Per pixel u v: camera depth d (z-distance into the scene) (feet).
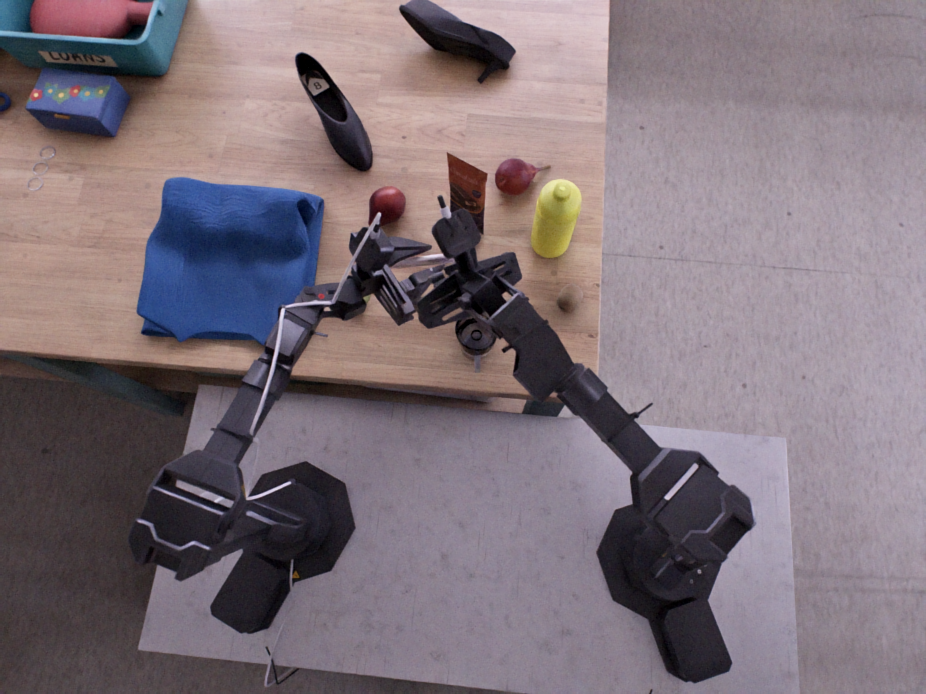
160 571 3.532
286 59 4.126
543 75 4.055
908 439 6.111
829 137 7.145
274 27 4.206
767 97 7.320
